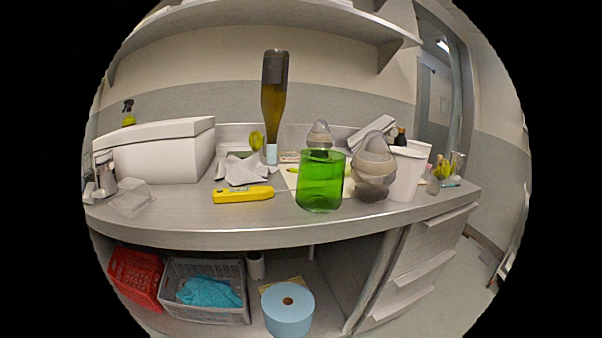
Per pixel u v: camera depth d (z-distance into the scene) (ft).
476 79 3.709
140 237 0.665
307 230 0.913
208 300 2.027
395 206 1.128
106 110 1.558
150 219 0.737
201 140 1.372
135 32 0.790
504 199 3.264
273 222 0.905
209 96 2.281
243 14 1.676
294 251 3.547
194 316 1.755
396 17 2.500
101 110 1.463
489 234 3.769
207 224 0.814
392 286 1.569
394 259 1.433
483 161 4.320
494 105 3.363
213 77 2.204
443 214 1.350
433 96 8.617
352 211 1.056
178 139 1.126
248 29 2.078
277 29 2.193
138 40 1.146
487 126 3.943
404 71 2.950
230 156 1.600
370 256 1.788
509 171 3.054
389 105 3.095
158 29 1.241
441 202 1.216
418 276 1.517
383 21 1.721
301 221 0.933
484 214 4.182
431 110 8.864
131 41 0.969
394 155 1.133
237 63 2.235
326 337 1.847
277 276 2.992
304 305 1.775
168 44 1.732
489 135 3.914
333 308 2.376
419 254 1.500
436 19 2.796
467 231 4.894
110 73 1.125
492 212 3.801
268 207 1.042
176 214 0.841
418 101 3.246
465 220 1.709
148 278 2.045
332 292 2.705
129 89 1.712
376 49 2.655
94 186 0.639
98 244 1.235
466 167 4.608
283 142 2.729
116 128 1.813
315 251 3.528
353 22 1.877
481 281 2.544
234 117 2.491
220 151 2.253
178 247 0.750
